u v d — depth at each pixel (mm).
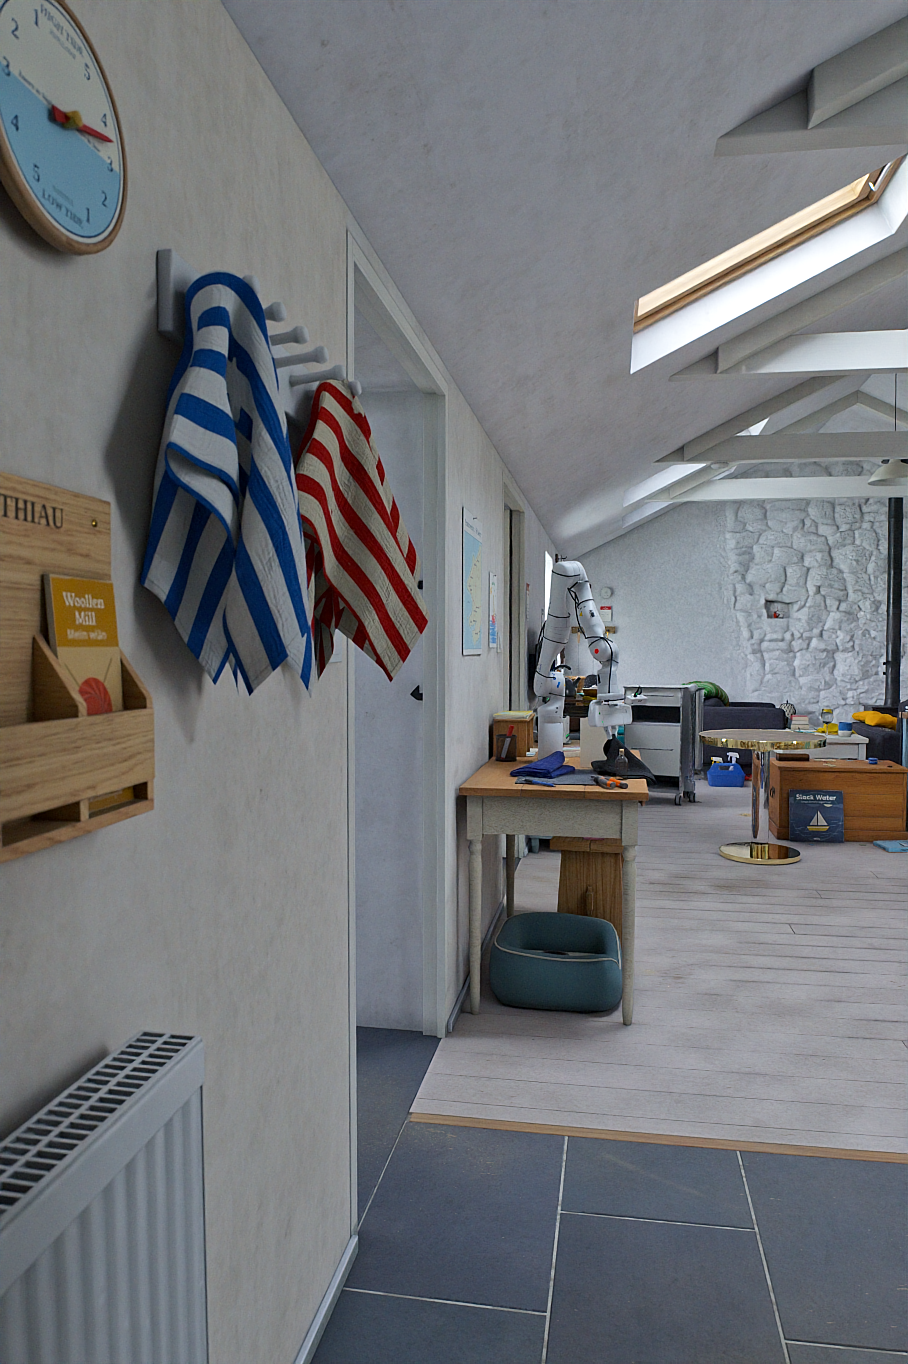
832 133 2031
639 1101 2317
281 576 942
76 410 825
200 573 980
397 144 1555
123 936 913
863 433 5569
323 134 1443
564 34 1476
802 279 3485
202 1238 877
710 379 3966
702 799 6912
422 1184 1955
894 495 6993
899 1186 1933
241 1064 1208
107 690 838
